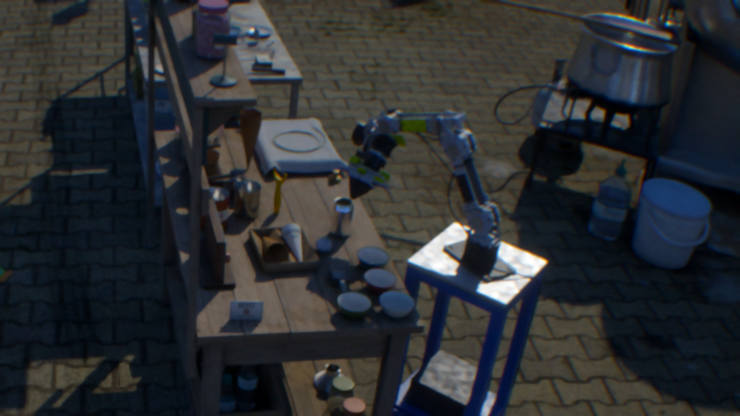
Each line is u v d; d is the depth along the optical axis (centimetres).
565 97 503.2
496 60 638.1
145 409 360.8
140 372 376.3
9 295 415.0
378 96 579.6
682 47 463.1
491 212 282.3
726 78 455.6
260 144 349.7
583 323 405.2
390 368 288.7
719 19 413.4
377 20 689.6
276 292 286.1
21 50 632.4
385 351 286.4
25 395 366.1
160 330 396.5
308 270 294.4
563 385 373.2
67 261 434.7
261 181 337.3
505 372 323.9
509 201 484.0
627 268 439.7
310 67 612.4
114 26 668.0
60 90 580.5
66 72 602.1
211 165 309.8
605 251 451.3
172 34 263.2
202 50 243.7
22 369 377.7
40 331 395.7
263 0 717.0
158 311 406.4
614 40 471.4
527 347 391.5
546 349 390.6
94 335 393.7
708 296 424.4
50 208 470.3
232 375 340.6
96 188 485.4
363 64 619.7
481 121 557.8
